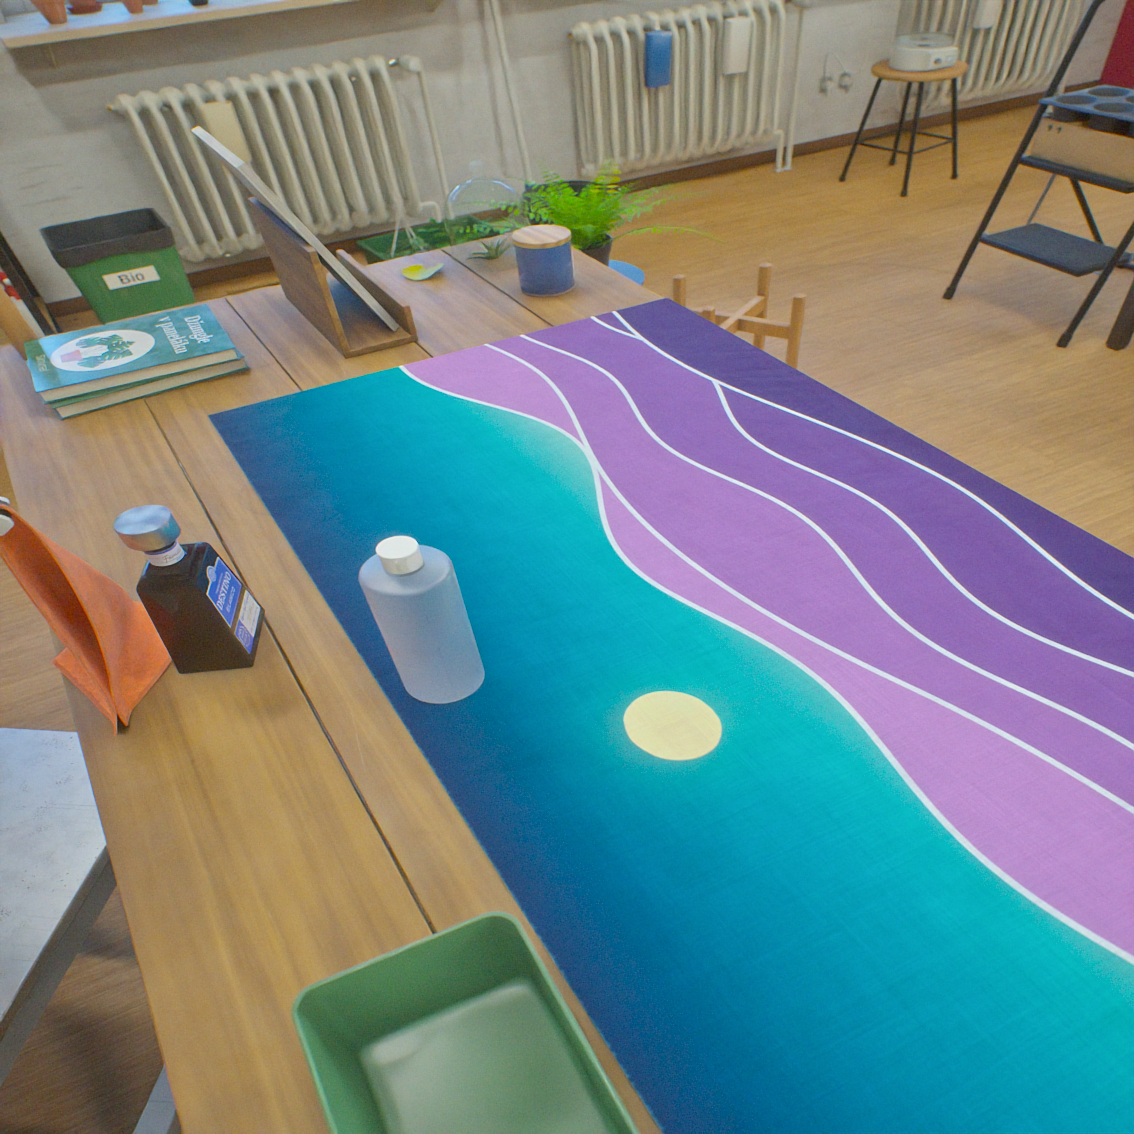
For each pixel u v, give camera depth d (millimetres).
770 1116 508
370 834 663
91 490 1022
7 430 1133
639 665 771
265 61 2812
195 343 1195
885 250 3102
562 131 3374
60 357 1187
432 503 963
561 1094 521
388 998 513
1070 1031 532
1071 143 2350
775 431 1029
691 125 3386
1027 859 616
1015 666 746
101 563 921
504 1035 547
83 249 2486
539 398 1114
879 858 623
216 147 1088
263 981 585
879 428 1022
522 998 563
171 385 1186
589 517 929
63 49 2581
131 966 1331
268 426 1101
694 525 909
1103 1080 512
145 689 782
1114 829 629
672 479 971
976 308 2742
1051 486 2063
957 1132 497
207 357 1179
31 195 2797
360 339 1242
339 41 2860
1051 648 758
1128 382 2378
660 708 734
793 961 573
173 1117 998
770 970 570
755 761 690
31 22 2467
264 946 603
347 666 792
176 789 703
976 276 2908
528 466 1005
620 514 930
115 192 2888
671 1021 550
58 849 857
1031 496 2040
